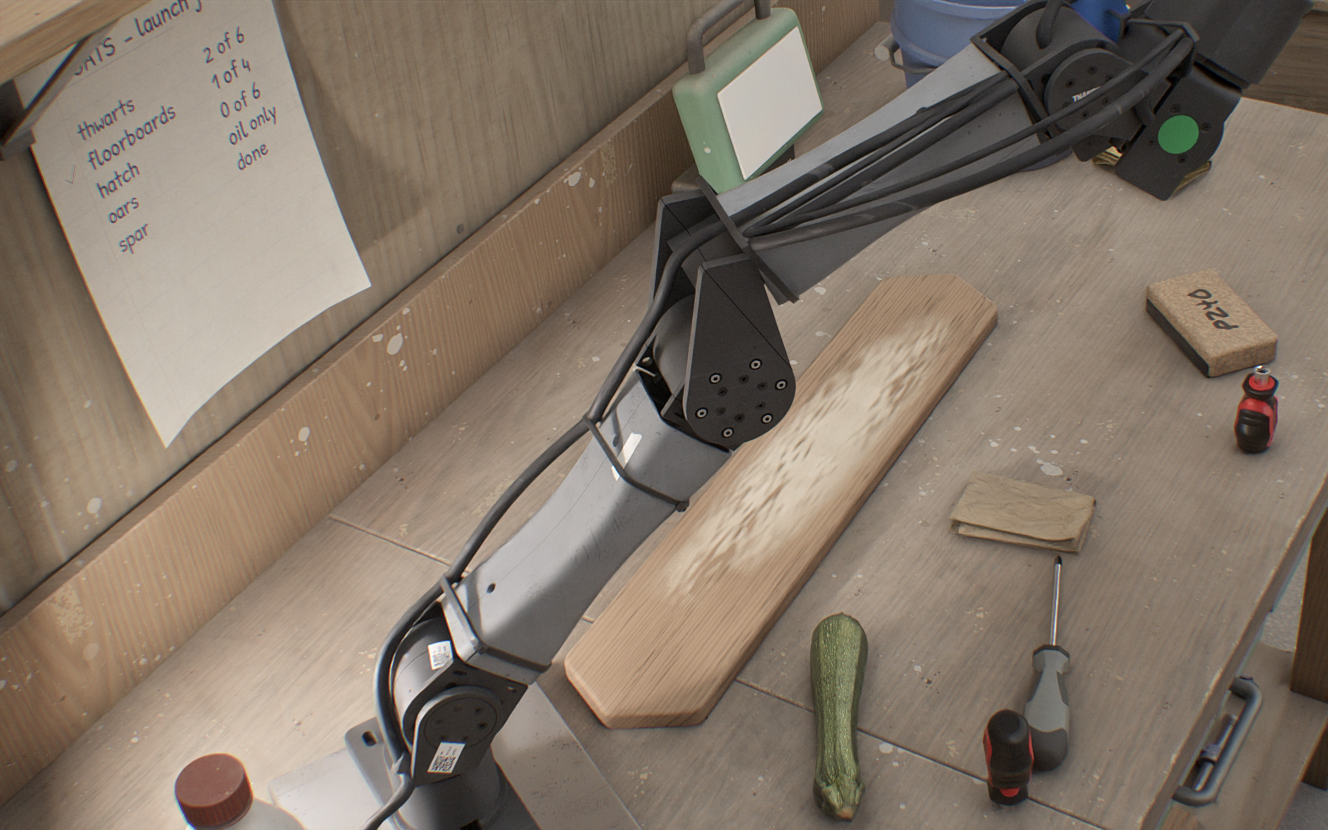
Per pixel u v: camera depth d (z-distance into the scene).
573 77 1.617
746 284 0.990
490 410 1.543
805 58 1.695
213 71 1.246
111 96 1.178
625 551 1.073
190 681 1.317
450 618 1.101
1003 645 1.294
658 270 1.051
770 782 1.211
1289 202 1.714
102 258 1.200
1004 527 1.372
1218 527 1.375
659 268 1.050
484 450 1.502
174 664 1.332
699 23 1.585
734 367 1.018
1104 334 1.572
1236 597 1.317
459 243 1.539
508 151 1.564
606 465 1.066
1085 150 1.164
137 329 1.234
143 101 1.201
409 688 1.089
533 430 1.518
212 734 1.276
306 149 1.334
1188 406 1.489
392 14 1.394
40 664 1.231
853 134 1.028
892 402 1.489
